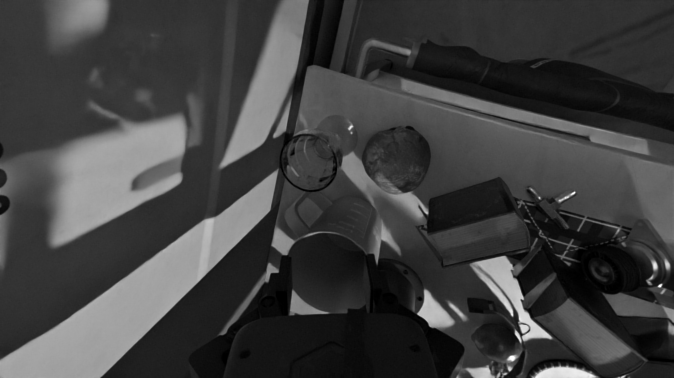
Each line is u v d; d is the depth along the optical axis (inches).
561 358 24.89
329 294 21.62
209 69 27.85
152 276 29.88
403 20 48.61
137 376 19.25
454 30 47.72
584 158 20.40
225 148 33.03
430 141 21.83
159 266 30.31
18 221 18.27
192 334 21.84
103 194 22.04
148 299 30.58
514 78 21.36
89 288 23.82
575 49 45.84
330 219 20.50
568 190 20.91
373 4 48.78
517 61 41.56
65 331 23.38
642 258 19.64
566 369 25.08
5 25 15.28
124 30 19.91
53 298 21.59
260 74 35.19
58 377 24.43
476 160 21.63
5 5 15.11
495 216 17.65
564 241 22.14
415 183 21.23
